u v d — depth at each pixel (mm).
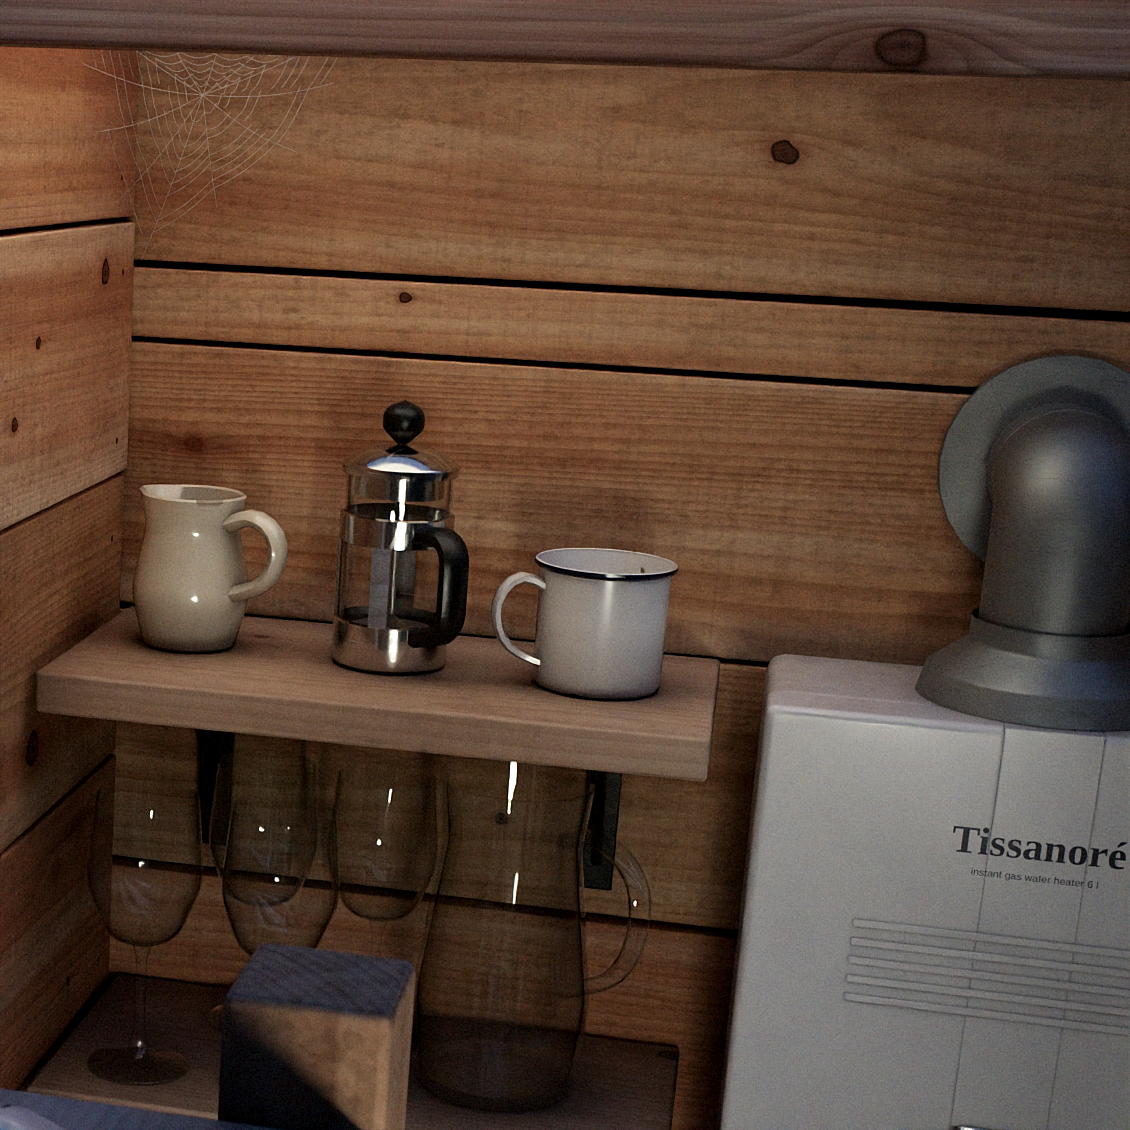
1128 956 1351
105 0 1063
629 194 1483
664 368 1504
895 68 984
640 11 1004
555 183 1493
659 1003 1611
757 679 1538
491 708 1379
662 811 1577
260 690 1401
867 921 1387
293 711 1391
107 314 1524
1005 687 1354
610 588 1387
